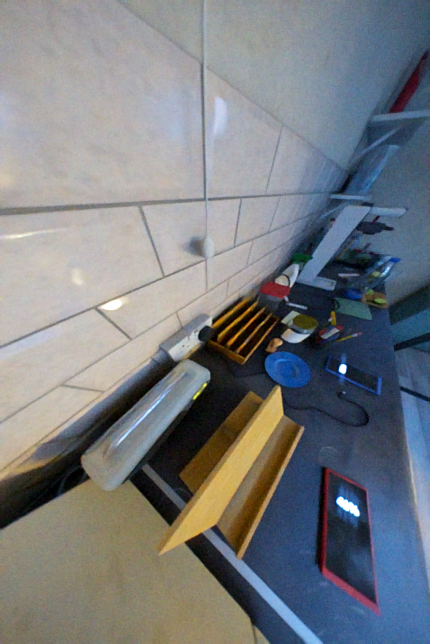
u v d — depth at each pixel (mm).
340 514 270
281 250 669
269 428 319
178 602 170
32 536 147
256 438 268
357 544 248
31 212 94
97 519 195
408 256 1316
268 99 185
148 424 258
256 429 250
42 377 156
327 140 393
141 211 143
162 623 148
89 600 133
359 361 521
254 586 223
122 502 238
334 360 511
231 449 207
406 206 1125
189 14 100
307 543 252
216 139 155
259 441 292
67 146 88
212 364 496
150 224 155
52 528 161
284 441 344
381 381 469
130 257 156
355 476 312
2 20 60
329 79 255
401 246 1292
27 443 189
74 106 83
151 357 318
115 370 242
